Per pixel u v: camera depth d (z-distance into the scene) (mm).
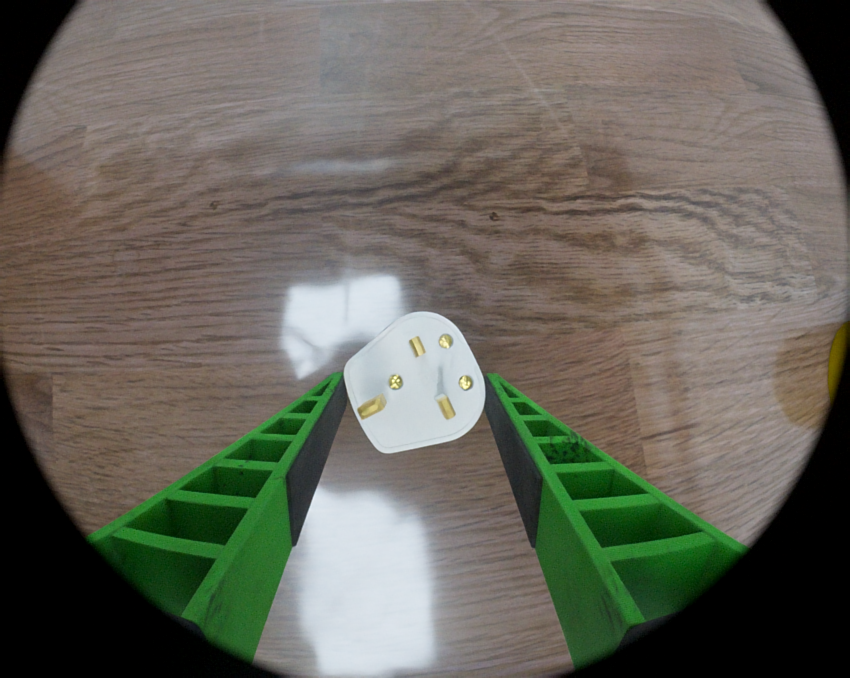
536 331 167
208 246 171
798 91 219
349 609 134
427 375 140
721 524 147
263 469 78
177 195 176
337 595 135
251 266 169
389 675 126
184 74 195
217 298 165
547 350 165
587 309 171
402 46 205
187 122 187
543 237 179
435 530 144
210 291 165
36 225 169
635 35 218
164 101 190
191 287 165
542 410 111
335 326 164
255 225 174
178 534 65
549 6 220
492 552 143
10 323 155
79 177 177
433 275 172
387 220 178
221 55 200
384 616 134
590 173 189
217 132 186
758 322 173
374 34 207
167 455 146
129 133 185
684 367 166
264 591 61
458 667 129
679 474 153
